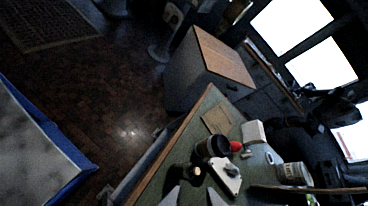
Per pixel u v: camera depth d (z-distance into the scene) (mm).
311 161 1812
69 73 995
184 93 1068
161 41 1548
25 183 196
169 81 1377
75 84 984
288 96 1567
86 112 940
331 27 1286
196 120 424
